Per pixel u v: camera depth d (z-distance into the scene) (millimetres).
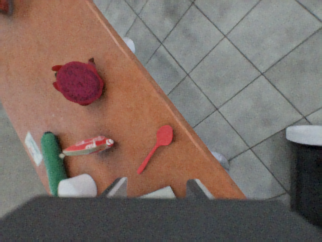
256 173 926
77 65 327
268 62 819
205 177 287
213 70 956
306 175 660
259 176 920
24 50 539
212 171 279
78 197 56
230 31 881
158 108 313
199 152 285
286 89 800
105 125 397
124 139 372
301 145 680
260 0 797
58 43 440
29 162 1332
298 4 732
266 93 843
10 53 594
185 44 1015
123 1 1194
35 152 617
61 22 420
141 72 322
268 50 811
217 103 973
